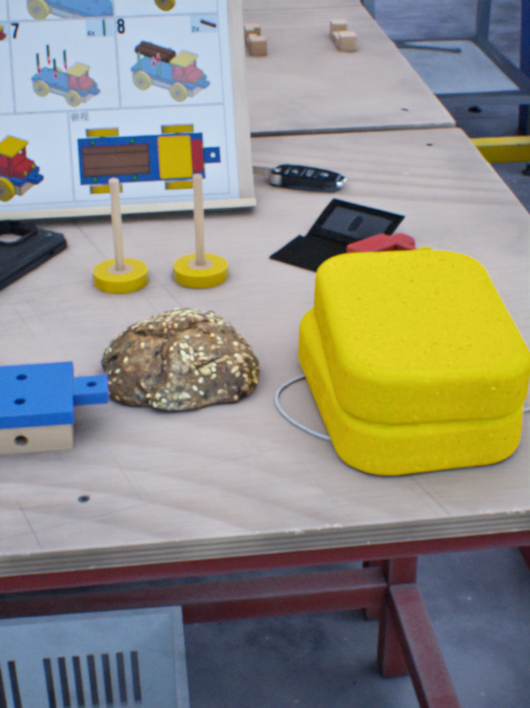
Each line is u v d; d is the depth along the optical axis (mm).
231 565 801
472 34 4613
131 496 784
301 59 1617
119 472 807
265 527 756
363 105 1453
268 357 937
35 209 1155
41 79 1151
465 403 781
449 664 1751
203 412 870
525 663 1751
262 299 1021
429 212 1177
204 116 1170
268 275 1060
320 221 1135
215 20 1167
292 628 1817
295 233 1135
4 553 735
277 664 1752
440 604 1861
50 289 1038
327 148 1328
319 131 1386
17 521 762
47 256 1083
